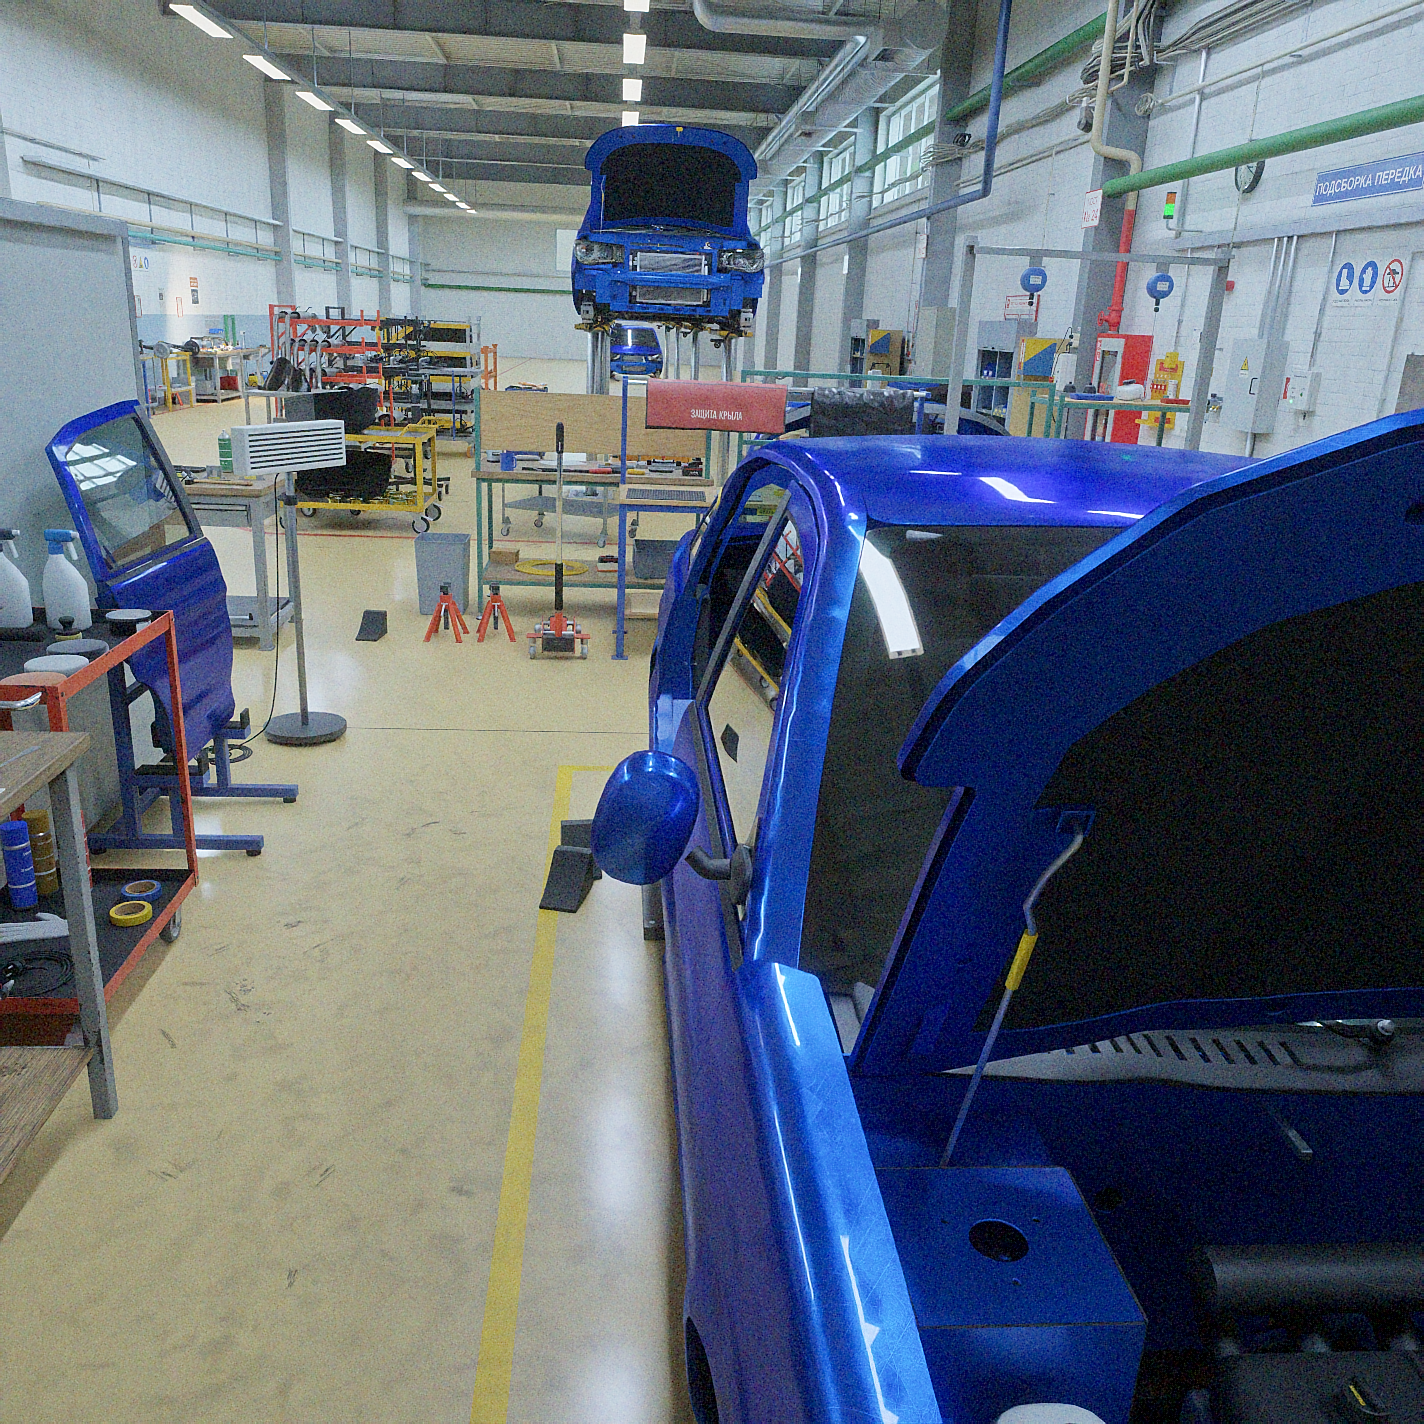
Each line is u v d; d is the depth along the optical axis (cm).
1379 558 82.0
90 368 394.7
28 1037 298.2
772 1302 114.9
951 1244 118.5
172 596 380.1
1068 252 630.6
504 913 370.4
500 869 399.5
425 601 721.8
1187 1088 135.2
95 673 278.8
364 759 490.4
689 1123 170.7
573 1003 323.8
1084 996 129.3
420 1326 219.0
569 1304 225.4
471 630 694.7
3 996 246.0
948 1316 109.8
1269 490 75.4
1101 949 122.3
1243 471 75.2
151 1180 252.0
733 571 382.3
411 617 717.5
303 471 1008.4
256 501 611.6
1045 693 89.4
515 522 1056.3
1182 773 101.0
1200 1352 161.2
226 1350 212.1
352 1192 251.2
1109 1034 136.1
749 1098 136.2
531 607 755.3
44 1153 258.4
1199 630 86.4
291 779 466.4
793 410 705.5
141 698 443.0
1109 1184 148.9
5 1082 250.9
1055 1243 119.3
